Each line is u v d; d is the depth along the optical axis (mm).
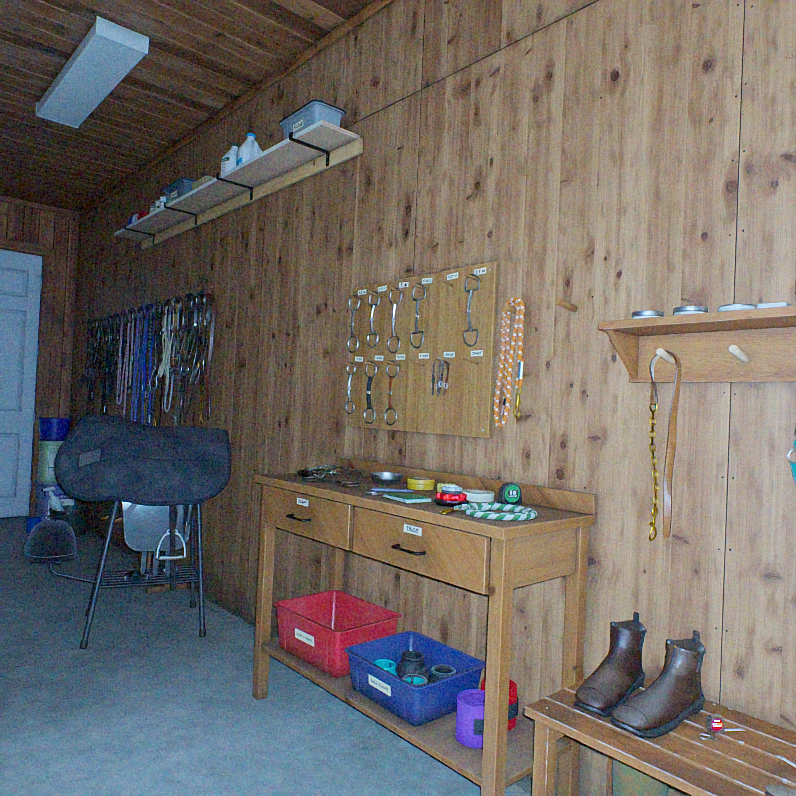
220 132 3898
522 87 2151
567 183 2000
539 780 1506
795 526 1486
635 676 1621
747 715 1531
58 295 6062
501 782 1610
